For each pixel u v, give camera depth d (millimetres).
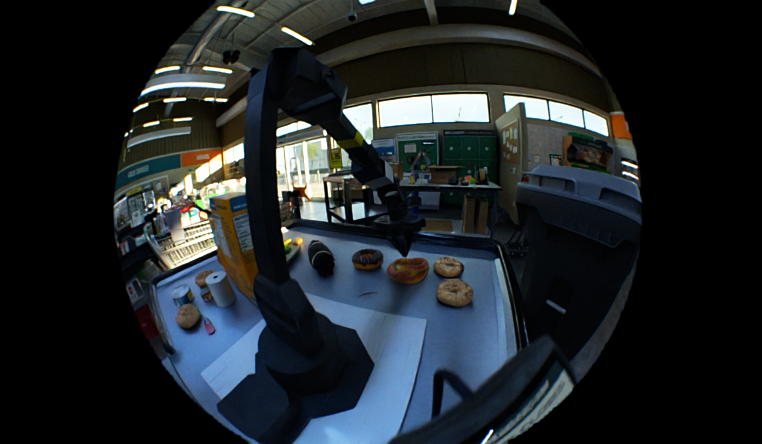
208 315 312
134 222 1084
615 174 2275
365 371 224
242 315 345
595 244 382
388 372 227
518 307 291
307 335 175
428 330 323
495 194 1980
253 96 149
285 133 6228
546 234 622
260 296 194
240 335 284
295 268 582
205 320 292
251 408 101
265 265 178
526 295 761
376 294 450
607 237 304
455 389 52
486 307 354
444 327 324
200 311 315
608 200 313
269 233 168
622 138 1415
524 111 2149
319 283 502
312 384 171
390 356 258
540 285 667
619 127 1398
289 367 165
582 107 2452
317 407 155
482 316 331
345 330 310
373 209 2022
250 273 339
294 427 112
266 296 184
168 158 5096
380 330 318
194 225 1054
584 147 2621
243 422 69
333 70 182
